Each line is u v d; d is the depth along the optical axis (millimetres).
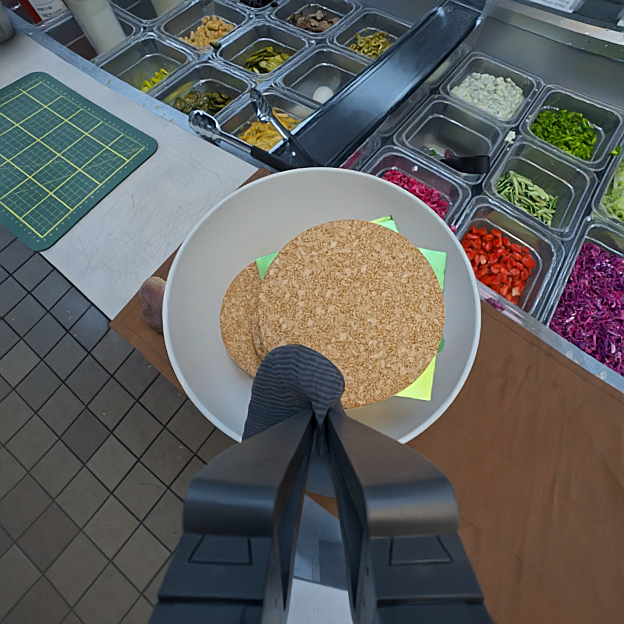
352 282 190
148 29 635
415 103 519
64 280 1393
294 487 106
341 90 481
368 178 281
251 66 665
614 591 255
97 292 351
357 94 482
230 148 441
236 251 306
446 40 539
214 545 60
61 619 974
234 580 54
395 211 294
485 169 452
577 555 263
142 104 478
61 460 1134
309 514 1076
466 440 298
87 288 352
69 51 525
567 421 302
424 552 59
